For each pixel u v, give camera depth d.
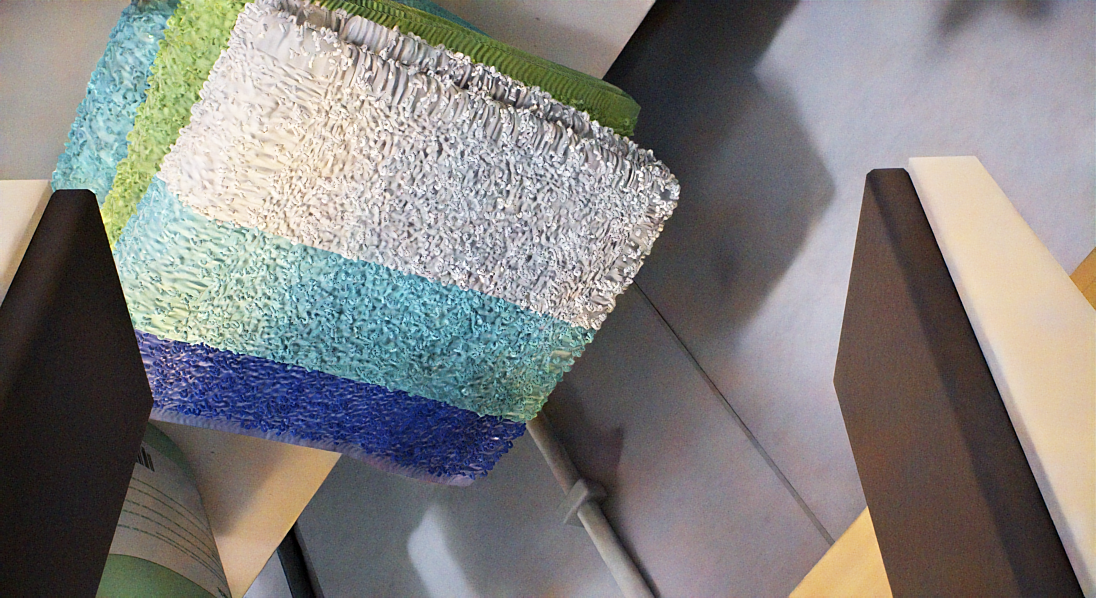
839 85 0.573
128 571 0.447
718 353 0.582
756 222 0.587
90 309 0.062
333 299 0.410
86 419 0.061
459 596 0.666
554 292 0.445
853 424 0.068
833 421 0.526
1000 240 0.058
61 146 0.457
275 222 0.387
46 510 0.056
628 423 0.611
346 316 0.418
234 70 0.367
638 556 0.583
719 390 0.575
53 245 0.060
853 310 0.067
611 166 0.429
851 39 0.576
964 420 0.051
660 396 0.601
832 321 0.540
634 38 0.688
